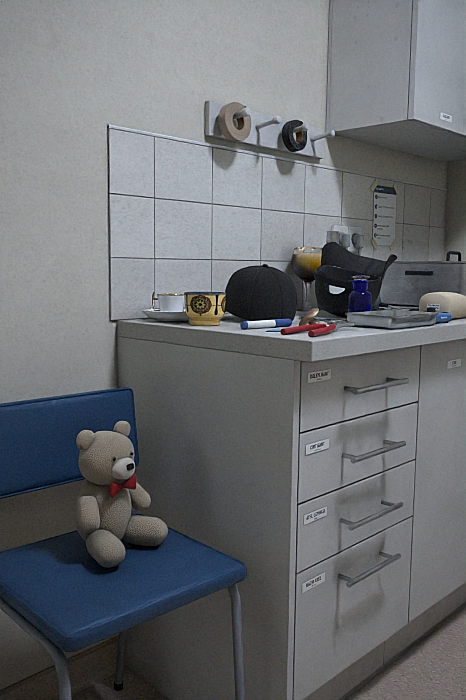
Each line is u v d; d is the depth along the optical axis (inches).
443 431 67.29
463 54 82.74
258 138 74.74
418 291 88.70
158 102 65.32
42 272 58.14
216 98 70.69
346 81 81.56
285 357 49.70
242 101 73.46
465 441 71.16
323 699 60.87
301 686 53.71
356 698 63.63
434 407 65.43
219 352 54.59
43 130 56.95
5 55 53.97
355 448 56.07
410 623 71.61
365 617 59.83
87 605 43.24
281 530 51.38
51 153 57.68
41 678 61.84
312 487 52.22
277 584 52.14
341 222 88.23
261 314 61.39
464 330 65.00
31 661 61.04
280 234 79.71
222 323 61.61
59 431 54.53
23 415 52.58
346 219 88.93
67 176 58.99
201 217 70.44
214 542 56.90
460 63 82.41
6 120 54.54
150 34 63.89
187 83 67.69
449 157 101.70
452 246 108.00
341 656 57.58
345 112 82.01
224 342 54.09
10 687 59.56
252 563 53.89
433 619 75.50
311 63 81.18
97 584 46.31
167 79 65.84
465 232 106.30
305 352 48.34
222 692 57.74
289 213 80.52
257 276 61.96
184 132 68.01
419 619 73.03
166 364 59.46
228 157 72.42
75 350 61.26
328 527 54.32
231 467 54.70
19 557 50.01
